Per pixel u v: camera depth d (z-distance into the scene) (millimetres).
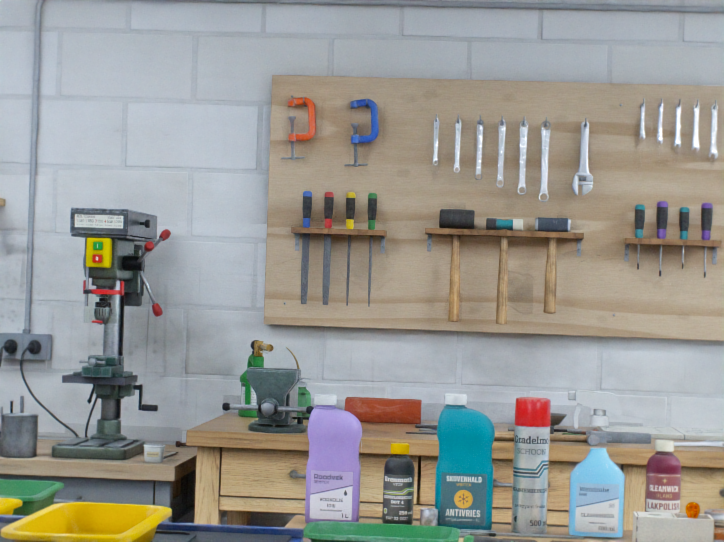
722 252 5097
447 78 5204
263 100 5245
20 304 5297
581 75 5173
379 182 5175
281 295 5195
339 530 3097
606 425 3252
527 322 5138
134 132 5273
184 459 4822
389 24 5219
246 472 4600
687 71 5149
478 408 5189
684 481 4513
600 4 5155
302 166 5193
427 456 4564
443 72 5205
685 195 5106
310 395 5052
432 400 5200
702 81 5146
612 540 3213
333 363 5222
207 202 5256
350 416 3290
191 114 5261
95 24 5287
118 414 4990
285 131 5198
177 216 5263
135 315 5270
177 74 5266
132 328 5270
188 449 5114
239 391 5244
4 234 5304
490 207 5149
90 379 4790
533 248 5139
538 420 3263
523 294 5140
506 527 3342
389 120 5174
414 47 5212
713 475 4507
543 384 5175
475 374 5190
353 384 5219
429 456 4564
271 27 5246
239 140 5249
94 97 5286
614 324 5119
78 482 4715
